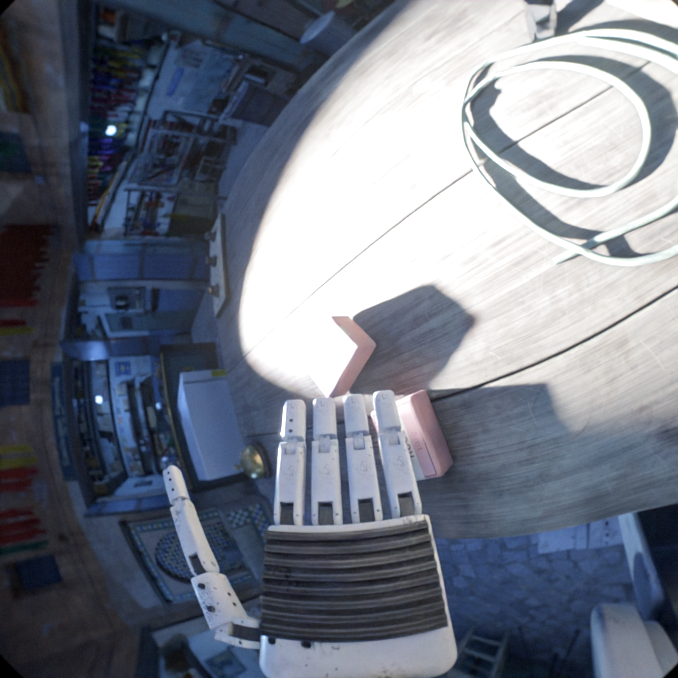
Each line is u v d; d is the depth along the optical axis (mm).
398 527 82
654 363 64
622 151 54
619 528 170
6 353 869
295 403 161
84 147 956
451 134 169
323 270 311
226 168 3352
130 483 2425
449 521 188
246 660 893
